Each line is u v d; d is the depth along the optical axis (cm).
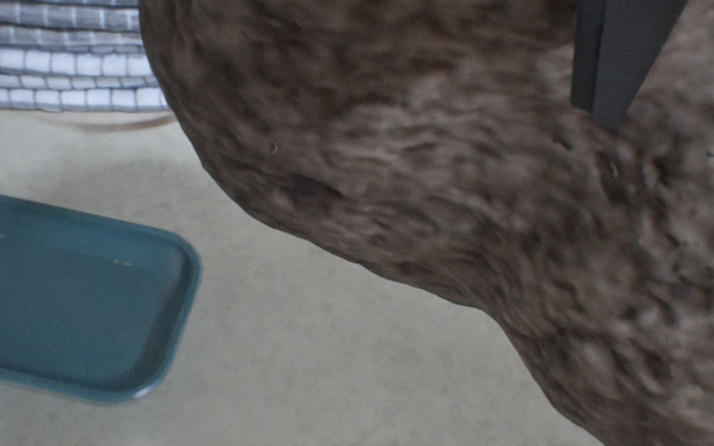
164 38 9.8
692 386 9.1
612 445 10.8
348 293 37.7
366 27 8.0
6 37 39.0
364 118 9.1
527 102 8.7
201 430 33.5
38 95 41.5
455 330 37.1
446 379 35.7
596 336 9.4
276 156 9.9
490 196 9.7
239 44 8.9
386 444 33.9
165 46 9.8
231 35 8.9
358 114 9.1
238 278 37.6
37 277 36.0
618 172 8.8
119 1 38.0
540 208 9.4
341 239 11.1
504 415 35.0
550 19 7.6
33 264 36.3
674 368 9.0
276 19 8.3
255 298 37.1
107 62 40.3
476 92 8.7
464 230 10.1
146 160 40.9
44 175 39.8
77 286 35.9
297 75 8.9
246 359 35.4
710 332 8.8
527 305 9.9
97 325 35.0
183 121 10.8
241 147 10.1
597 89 6.5
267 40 8.7
